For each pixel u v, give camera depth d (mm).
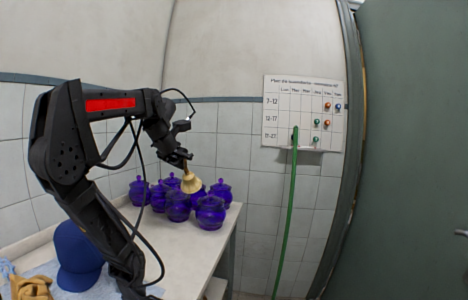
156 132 397
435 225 264
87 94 170
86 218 176
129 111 272
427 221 306
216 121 977
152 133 395
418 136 393
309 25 773
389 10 376
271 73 873
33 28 181
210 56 933
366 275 564
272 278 1037
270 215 979
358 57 721
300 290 1003
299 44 809
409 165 443
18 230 219
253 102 916
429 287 185
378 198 630
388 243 488
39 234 291
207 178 1037
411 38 320
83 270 275
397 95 496
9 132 209
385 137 607
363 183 781
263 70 880
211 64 939
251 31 857
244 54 889
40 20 192
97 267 313
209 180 1036
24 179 275
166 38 967
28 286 108
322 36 768
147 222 631
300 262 975
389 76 528
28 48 199
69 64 397
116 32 572
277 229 981
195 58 955
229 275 953
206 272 405
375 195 658
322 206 901
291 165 915
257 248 1028
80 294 215
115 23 544
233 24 872
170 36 971
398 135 513
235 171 991
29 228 268
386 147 599
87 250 301
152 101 338
